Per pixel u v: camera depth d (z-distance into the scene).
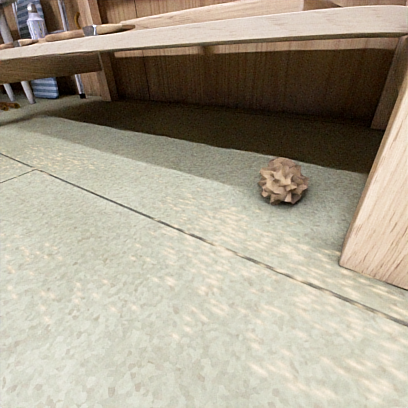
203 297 0.221
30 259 0.272
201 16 0.291
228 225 0.303
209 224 0.311
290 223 0.300
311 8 0.243
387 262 0.212
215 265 0.252
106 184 0.418
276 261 0.253
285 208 0.332
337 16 0.187
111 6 0.965
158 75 1.004
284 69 0.730
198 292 0.225
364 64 0.619
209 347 0.183
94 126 0.755
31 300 0.226
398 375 0.158
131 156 0.523
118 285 0.236
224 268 0.248
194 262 0.257
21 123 0.847
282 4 0.235
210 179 0.415
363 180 0.387
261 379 0.164
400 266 0.207
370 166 0.428
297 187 0.324
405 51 0.395
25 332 0.199
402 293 0.213
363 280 0.224
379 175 0.182
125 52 1.041
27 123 0.842
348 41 0.614
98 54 1.016
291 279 0.232
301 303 0.210
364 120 0.672
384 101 0.565
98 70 1.037
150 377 0.168
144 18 0.344
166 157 0.508
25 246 0.291
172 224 0.315
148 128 0.703
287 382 0.161
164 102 1.034
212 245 0.278
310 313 0.202
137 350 0.184
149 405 0.154
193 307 0.213
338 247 0.265
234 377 0.165
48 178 0.451
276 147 0.527
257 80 0.791
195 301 0.218
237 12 0.264
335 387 0.157
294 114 0.760
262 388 0.159
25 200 0.386
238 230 0.298
